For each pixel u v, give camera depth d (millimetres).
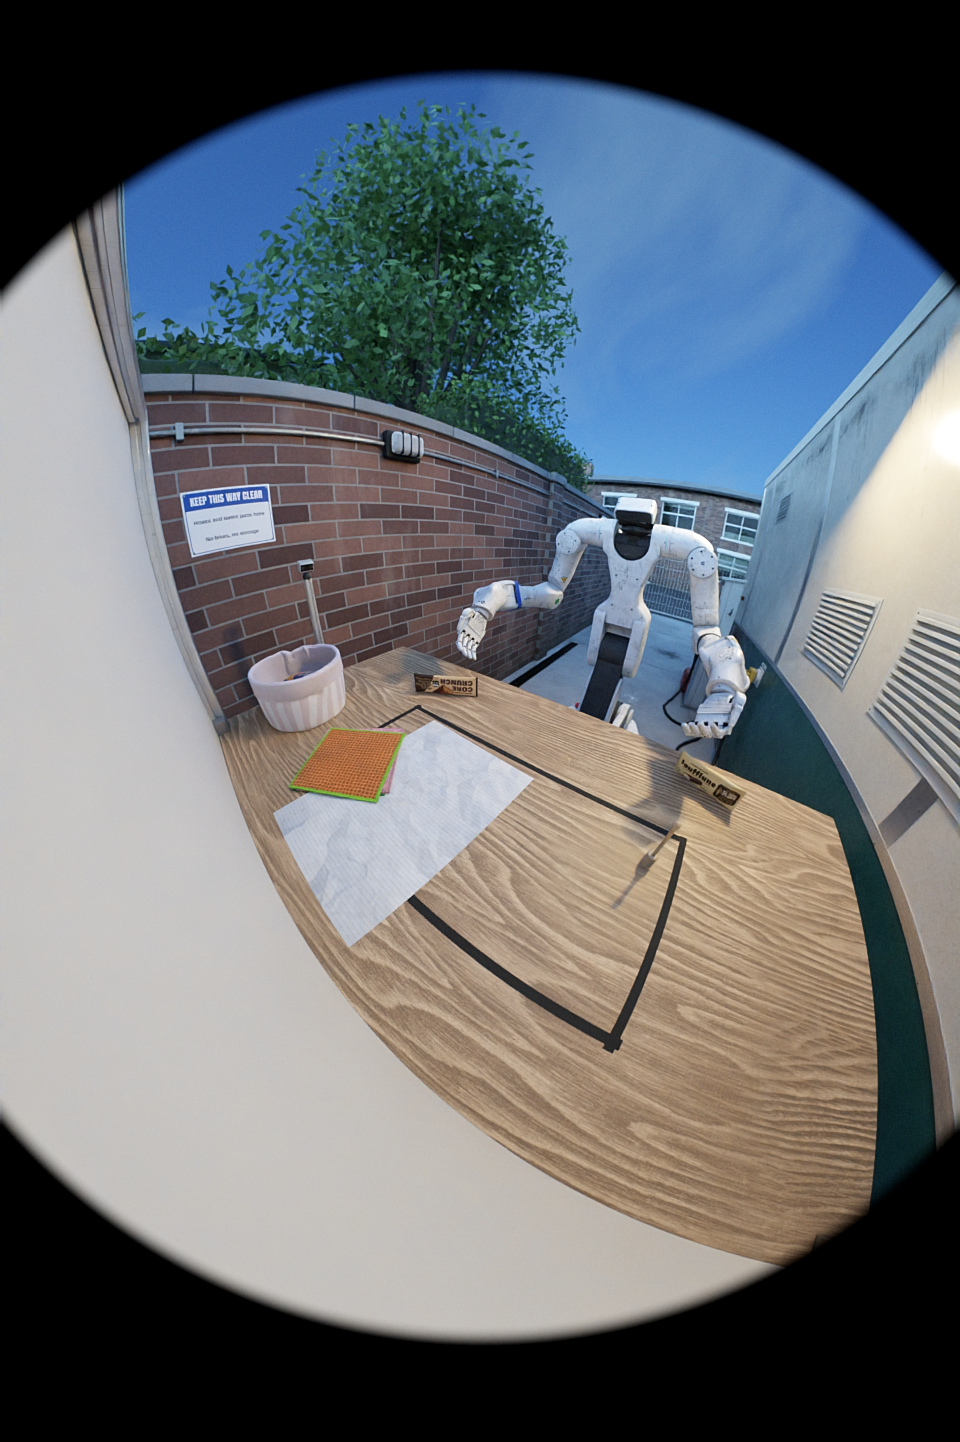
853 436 331
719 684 468
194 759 283
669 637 4070
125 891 59
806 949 192
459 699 786
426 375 2448
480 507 1514
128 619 185
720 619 1722
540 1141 96
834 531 568
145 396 237
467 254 1217
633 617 879
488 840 421
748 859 344
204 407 380
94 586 111
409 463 1041
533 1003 223
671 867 360
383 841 408
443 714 721
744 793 406
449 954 273
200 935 92
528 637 2630
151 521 326
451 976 250
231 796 401
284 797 460
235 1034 57
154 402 266
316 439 701
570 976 247
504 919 314
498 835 429
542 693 2314
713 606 702
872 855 247
